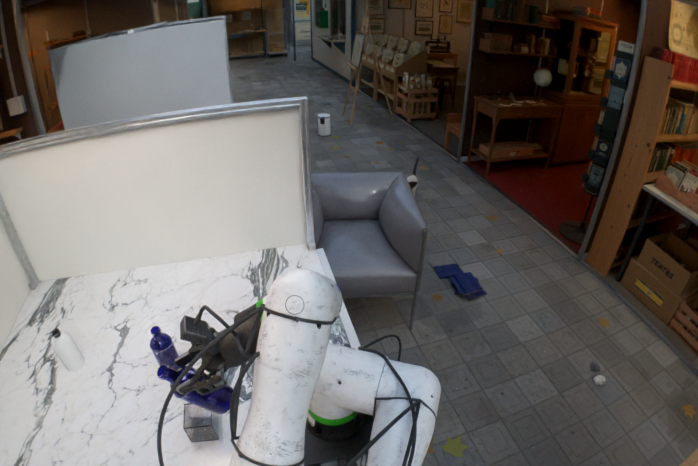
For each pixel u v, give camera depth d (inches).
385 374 30.50
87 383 40.19
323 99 272.96
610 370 74.88
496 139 173.93
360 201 93.48
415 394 28.68
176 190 55.51
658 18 71.98
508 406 70.34
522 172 166.79
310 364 20.67
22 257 51.77
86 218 53.37
